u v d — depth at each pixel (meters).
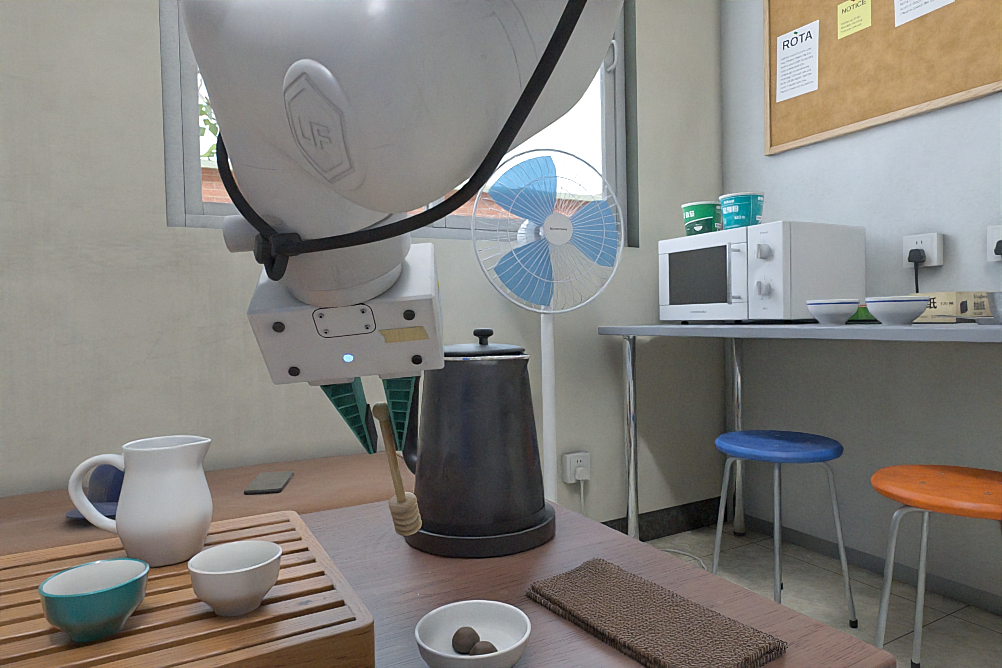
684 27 2.204
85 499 0.540
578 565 0.642
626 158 2.161
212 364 1.489
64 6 1.341
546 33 0.227
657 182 2.153
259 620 0.430
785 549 2.049
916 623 1.332
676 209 2.196
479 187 0.221
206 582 0.421
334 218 0.279
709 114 2.268
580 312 2.003
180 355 1.456
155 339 1.431
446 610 0.490
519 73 0.217
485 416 0.685
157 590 0.482
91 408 1.374
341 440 1.639
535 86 0.202
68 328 1.352
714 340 2.294
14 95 1.302
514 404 0.699
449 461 0.686
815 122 1.958
